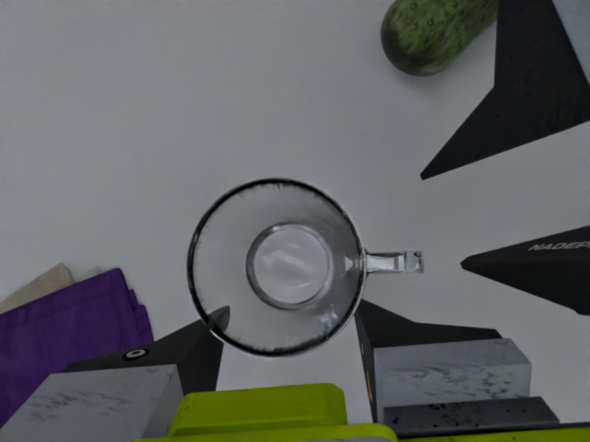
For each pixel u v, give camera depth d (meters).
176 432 0.075
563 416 0.279
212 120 0.311
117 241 0.324
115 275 0.322
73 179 0.328
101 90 0.324
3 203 0.338
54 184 0.331
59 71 0.329
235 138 0.309
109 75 0.323
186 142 0.314
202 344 0.137
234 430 0.074
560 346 0.278
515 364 0.098
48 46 0.330
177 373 0.113
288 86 0.302
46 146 0.331
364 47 0.294
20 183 0.335
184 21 0.313
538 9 0.086
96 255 0.326
